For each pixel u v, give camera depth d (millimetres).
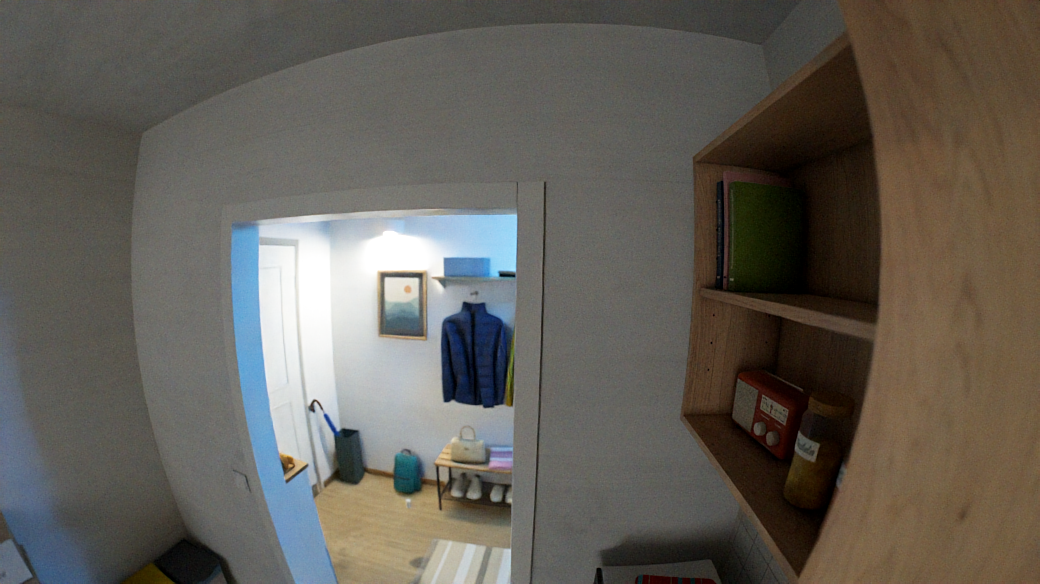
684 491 834
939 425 104
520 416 857
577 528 879
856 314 310
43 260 580
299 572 1091
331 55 870
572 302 837
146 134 1016
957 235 101
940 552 68
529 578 895
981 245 82
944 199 109
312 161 898
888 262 166
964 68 65
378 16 722
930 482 99
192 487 1114
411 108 852
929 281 127
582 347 842
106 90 594
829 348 543
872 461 158
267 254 2047
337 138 884
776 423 535
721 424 709
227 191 950
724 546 829
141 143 1025
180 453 1102
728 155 654
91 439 755
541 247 821
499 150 832
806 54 540
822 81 298
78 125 647
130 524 830
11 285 412
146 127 984
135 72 598
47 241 594
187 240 993
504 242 2616
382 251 2742
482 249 2640
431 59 835
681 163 780
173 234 1005
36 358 529
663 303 810
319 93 883
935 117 102
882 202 168
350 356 2849
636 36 765
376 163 874
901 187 146
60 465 543
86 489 647
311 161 899
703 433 676
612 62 780
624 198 804
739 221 627
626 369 832
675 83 764
